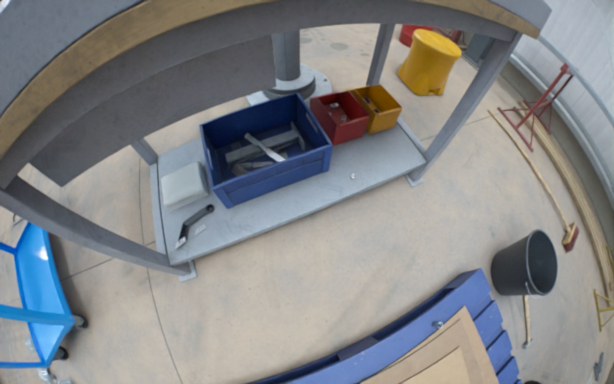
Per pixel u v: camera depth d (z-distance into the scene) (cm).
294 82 114.9
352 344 71.0
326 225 93.6
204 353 67.8
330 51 157.4
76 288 71.3
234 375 64.6
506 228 92.3
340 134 84.5
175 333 70.3
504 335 55.9
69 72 9.5
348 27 184.7
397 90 136.5
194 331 71.7
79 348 55.9
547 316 65.7
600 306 54.2
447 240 90.4
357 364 57.1
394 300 79.4
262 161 84.6
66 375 43.8
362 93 102.2
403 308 77.7
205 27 16.4
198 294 78.8
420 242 90.2
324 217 95.2
